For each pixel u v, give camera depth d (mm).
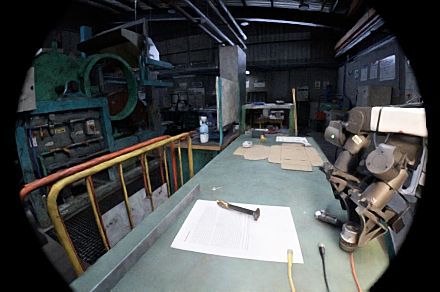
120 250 439
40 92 1829
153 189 2544
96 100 2202
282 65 7718
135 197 1015
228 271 385
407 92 2054
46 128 1711
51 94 1970
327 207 603
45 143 1709
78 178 590
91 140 2203
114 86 9565
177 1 6698
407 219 528
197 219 570
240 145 1457
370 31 3267
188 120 5984
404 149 347
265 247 449
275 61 7793
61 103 1780
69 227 1698
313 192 708
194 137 1810
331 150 4143
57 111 1815
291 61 7557
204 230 520
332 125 511
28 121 1510
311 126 7313
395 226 361
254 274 375
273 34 7496
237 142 1559
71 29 6978
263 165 1015
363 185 2412
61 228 525
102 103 2292
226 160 1112
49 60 1867
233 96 1809
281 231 504
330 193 692
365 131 424
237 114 2017
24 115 1360
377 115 371
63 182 541
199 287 347
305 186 760
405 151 326
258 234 497
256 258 417
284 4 5821
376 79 3667
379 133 3023
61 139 1885
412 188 1391
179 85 9276
